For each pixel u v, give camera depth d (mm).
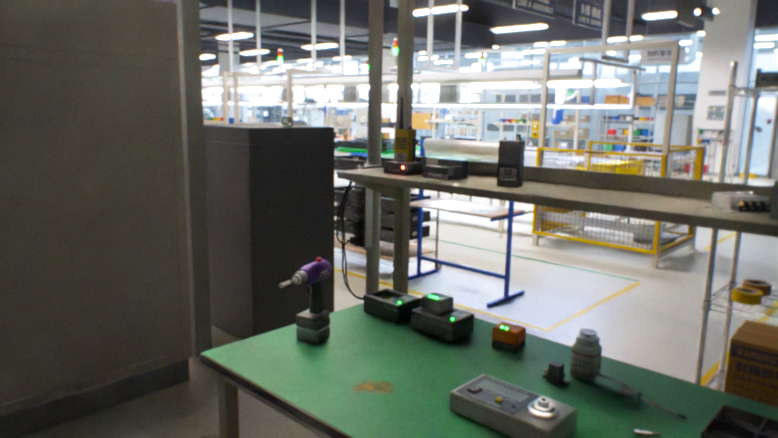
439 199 4941
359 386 1373
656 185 1390
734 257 2811
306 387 1363
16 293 2403
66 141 2464
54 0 2363
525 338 1616
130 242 2718
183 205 2885
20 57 2304
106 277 2659
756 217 1087
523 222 7610
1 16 2241
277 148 3256
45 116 2394
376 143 2005
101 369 2698
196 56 3058
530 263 5537
